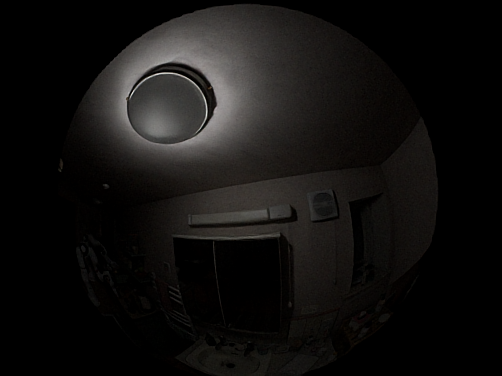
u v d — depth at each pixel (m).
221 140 0.362
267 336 0.366
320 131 0.320
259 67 0.140
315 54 0.081
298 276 0.506
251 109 0.254
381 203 0.474
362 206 0.708
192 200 0.834
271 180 0.710
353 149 0.388
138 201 0.953
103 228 1.334
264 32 0.053
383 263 0.326
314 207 0.553
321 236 0.538
